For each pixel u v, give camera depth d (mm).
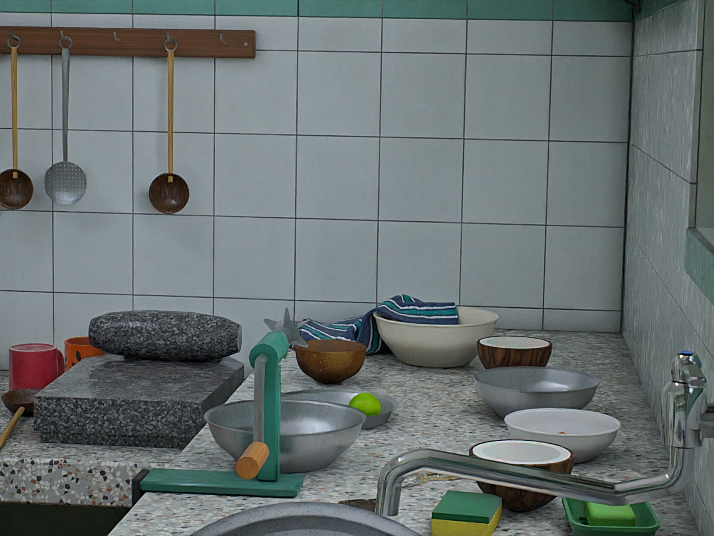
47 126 2852
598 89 2745
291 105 2802
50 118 2849
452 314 2558
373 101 2787
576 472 1822
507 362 2272
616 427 1887
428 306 2565
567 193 2772
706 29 1749
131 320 2674
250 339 2863
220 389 2503
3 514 2962
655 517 1559
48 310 2895
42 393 2413
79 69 2833
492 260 2801
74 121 2845
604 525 1550
